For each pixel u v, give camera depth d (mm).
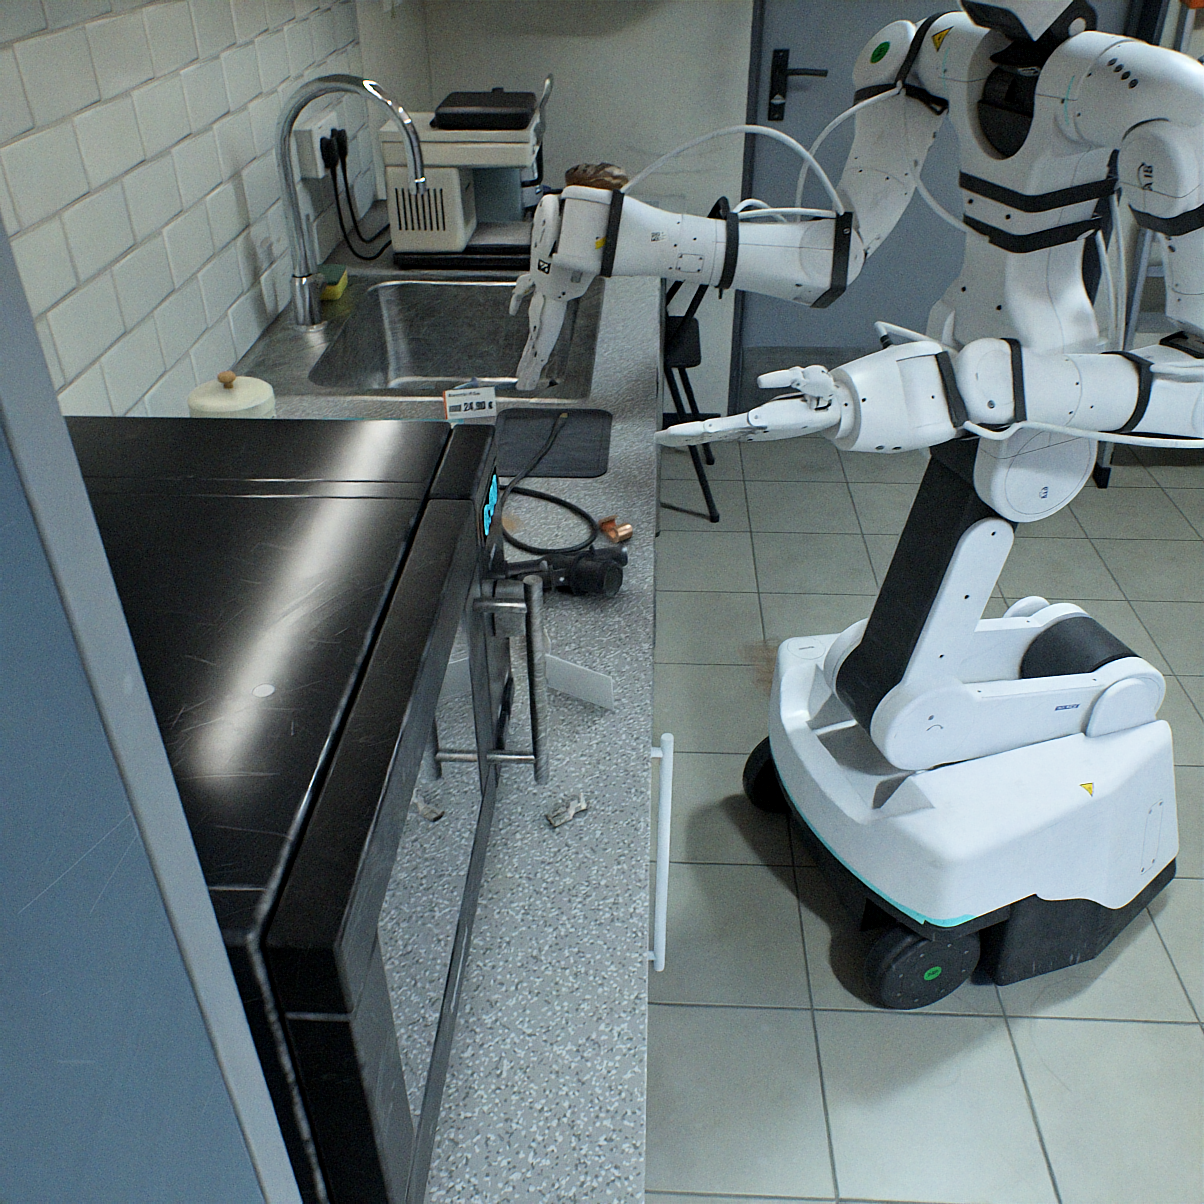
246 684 531
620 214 1336
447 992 635
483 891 773
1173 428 1178
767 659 2498
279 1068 450
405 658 551
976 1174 1515
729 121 2953
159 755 283
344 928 413
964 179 1314
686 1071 1647
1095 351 1323
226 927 409
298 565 621
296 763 484
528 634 709
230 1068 337
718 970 1797
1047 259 1287
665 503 3110
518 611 699
